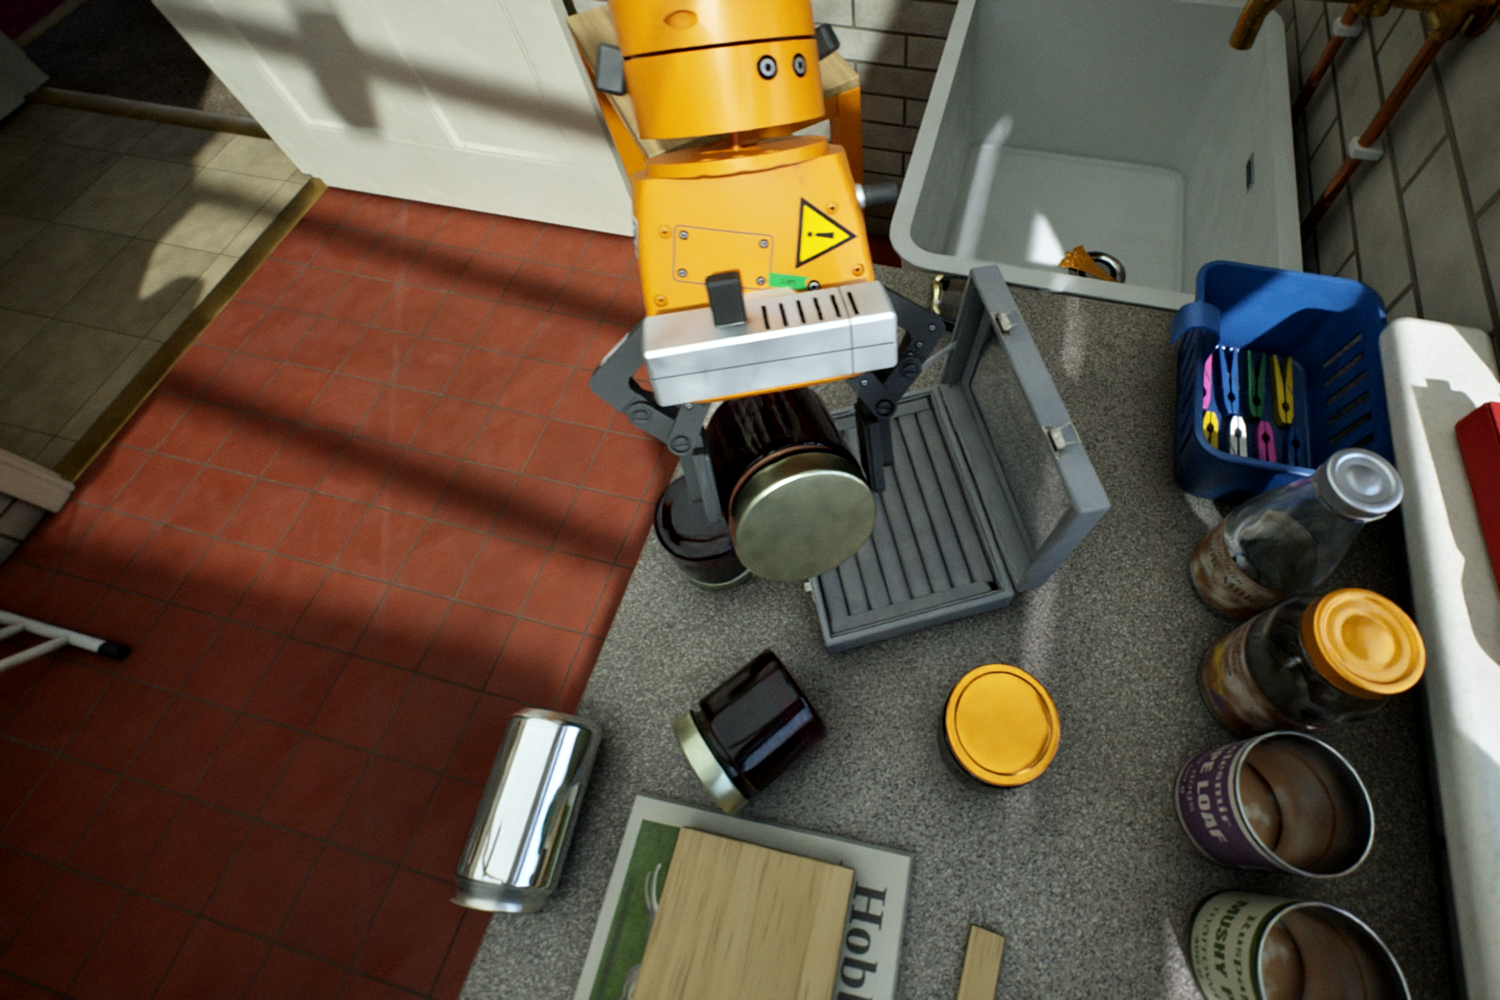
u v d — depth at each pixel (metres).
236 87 1.961
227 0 1.679
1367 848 0.401
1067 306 0.737
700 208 0.280
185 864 1.308
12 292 2.034
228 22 1.730
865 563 0.583
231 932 1.253
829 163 0.285
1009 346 0.491
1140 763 0.524
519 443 1.727
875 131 1.723
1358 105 0.836
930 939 0.476
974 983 0.460
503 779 0.475
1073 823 0.507
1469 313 0.571
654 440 1.718
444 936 1.239
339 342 1.902
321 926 1.253
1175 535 0.610
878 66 1.575
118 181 2.256
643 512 1.625
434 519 1.635
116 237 2.131
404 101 1.803
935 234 1.069
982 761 0.451
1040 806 0.513
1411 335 0.537
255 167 2.267
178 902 1.278
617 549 1.583
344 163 2.079
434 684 1.452
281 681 1.466
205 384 1.849
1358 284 0.612
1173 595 0.585
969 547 0.587
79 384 1.863
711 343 0.251
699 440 0.338
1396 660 0.403
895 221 0.846
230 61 1.833
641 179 0.279
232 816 1.345
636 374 1.816
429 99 1.781
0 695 1.472
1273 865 0.412
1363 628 0.412
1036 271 0.800
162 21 2.704
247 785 1.370
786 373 0.265
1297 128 1.009
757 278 0.295
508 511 1.638
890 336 0.264
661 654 0.576
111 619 1.544
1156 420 0.666
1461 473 0.480
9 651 1.517
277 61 1.810
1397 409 0.520
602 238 2.058
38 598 1.574
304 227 2.124
